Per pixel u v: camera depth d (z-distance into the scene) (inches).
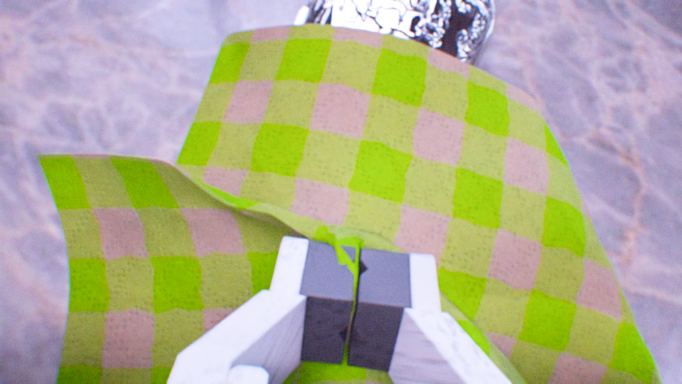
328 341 4.08
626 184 7.79
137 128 7.19
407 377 3.95
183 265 5.89
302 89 6.46
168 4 7.69
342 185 6.11
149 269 6.03
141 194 5.62
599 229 7.57
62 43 7.37
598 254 6.84
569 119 7.95
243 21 7.76
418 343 3.72
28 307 6.48
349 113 6.33
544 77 8.08
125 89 7.30
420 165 6.38
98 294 6.21
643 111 8.13
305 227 4.55
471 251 6.38
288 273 3.97
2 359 6.30
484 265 6.41
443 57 6.80
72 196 6.03
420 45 6.72
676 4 8.72
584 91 8.10
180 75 7.44
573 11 8.45
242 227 5.46
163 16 7.64
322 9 6.90
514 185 6.68
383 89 6.47
